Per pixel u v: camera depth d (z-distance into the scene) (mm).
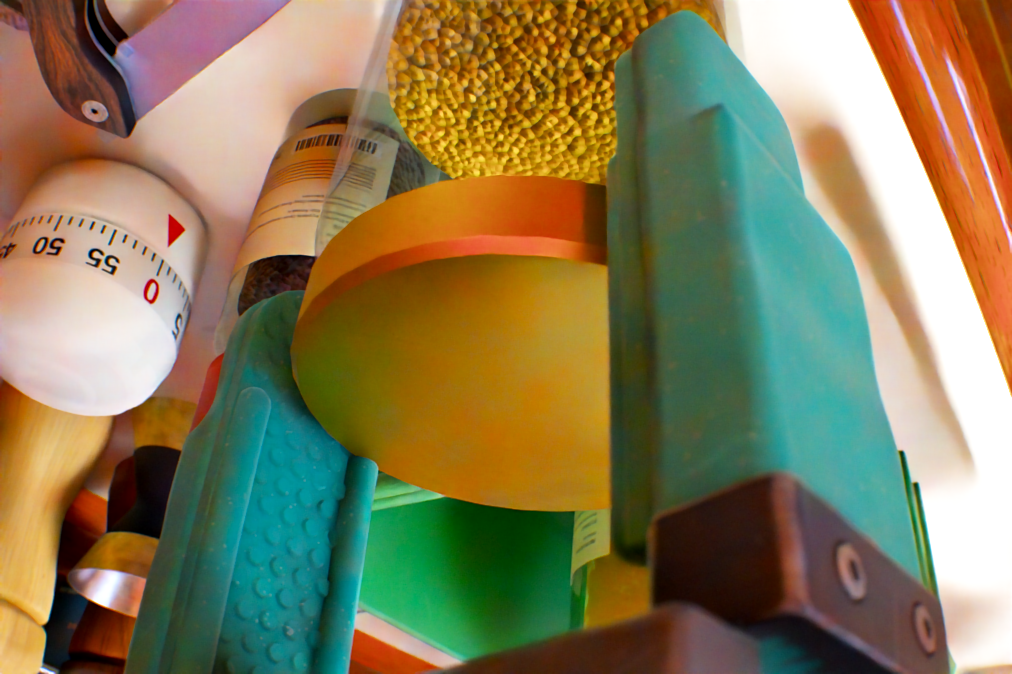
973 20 1171
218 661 120
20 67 238
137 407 385
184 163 268
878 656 65
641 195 93
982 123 183
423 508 353
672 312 81
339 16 222
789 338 78
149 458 373
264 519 136
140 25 226
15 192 282
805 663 65
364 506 148
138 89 230
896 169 246
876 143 239
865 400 89
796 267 89
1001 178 195
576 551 269
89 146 264
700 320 79
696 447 72
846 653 63
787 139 119
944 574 467
